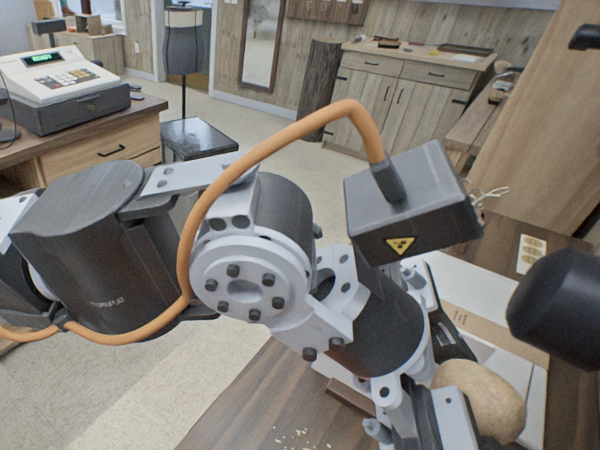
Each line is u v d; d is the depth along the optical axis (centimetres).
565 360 11.2
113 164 20.9
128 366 160.9
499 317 67.7
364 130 12.8
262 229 15.1
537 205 99.0
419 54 261.6
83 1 479.7
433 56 257.0
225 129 377.4
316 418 54.0
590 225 96.6
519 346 62.7
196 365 161.7
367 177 16.3
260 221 15.5
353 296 17.2
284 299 16.0
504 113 94.8
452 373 23.1
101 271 18.5
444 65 252.8
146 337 21.4
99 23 494.1
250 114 413.9
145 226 17.7
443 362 24.4
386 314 17.8
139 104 158.3
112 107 144.7
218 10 401.2
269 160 322.2
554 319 10.6
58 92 127.5
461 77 249.6
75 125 138.5
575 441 51.9
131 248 18.2
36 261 19.7
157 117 165.2
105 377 156.6
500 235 90.3
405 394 18.8
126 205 17.2
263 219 15.6
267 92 407.8
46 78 133.6
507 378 57.9
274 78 390.3
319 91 326.1
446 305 69.9
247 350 168.1
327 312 16.7
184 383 154.9
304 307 16.4
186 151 236.5
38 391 151.1
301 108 346.6
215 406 55.4
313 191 281.3
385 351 18.2
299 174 302.6
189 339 172.6
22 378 155.6
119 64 530.2
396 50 271.7
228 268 15.2
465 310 68.9
